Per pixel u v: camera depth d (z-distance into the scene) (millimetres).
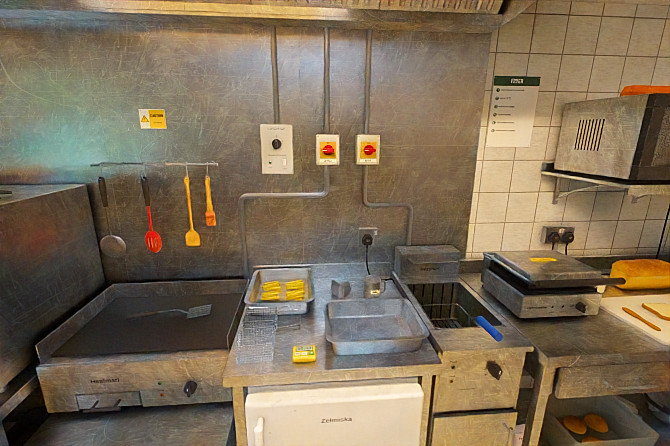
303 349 1026
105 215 1430
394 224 1560
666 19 1427
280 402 931
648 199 1647
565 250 1626
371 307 1241
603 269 1694
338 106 1398
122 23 1249
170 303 1447
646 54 1457
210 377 1118
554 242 1597
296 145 1424
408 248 1542
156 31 1266
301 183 1470
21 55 1247
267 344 975
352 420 963
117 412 1133
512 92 1447
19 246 1037
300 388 994
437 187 1531
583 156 1358
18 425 1533
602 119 1269
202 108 1352
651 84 1495
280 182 1460
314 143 1429
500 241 1636
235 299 1484
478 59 1398
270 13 1197
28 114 1302
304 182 1470
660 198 1652
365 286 1348
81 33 1246
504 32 1381
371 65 1367
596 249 1697
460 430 1127
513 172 1546
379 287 1352
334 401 942
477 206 1578
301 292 1383
